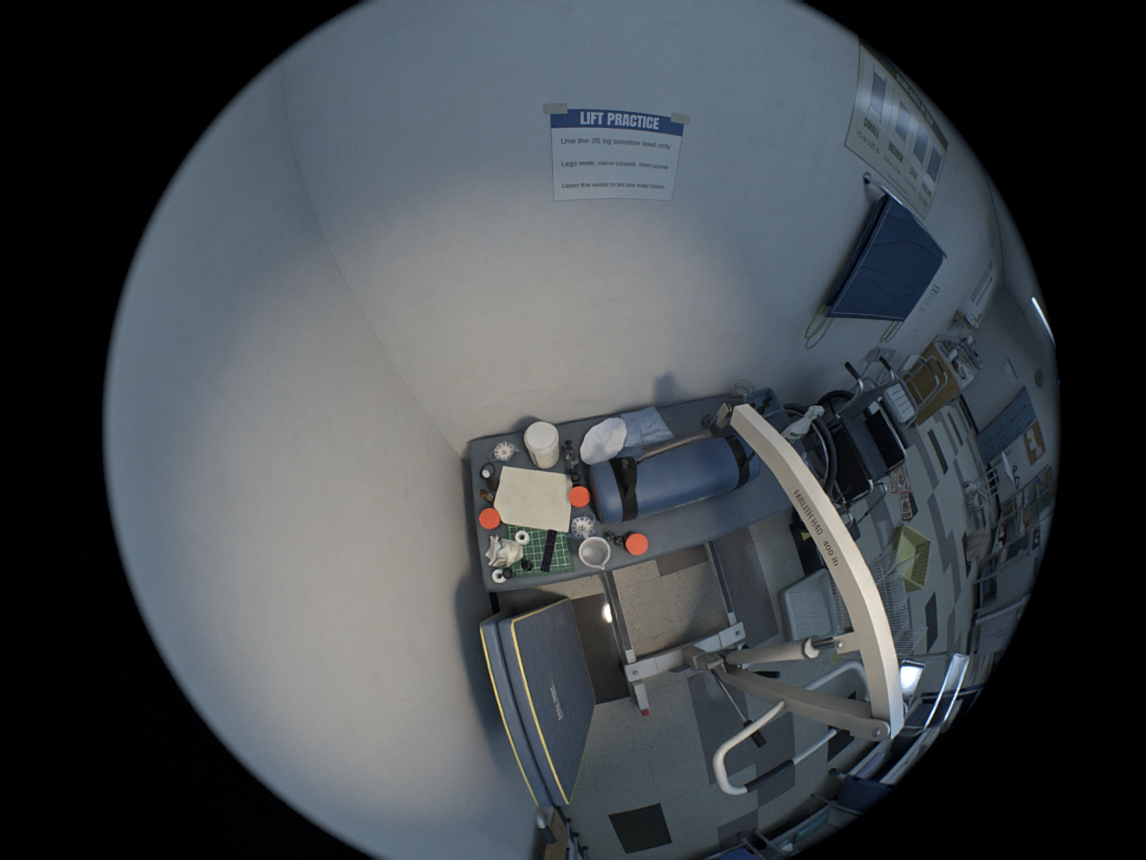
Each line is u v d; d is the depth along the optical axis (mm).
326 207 333
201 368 134
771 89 237
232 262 154
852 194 451
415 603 598
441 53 154
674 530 1000
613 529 1003
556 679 688
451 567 915
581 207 531
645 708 937
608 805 636
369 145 271
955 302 902
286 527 275
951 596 869
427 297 630
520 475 1097
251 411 237
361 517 494
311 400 391
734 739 340
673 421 1230
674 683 1092
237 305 189
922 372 1666
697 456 969
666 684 1092
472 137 341
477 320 738
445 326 724
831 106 208
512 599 1328
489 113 306
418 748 290
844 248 653
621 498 898
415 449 859
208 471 143
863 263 621
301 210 282
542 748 401
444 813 164
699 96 298
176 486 82
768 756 706
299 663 181
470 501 1368
